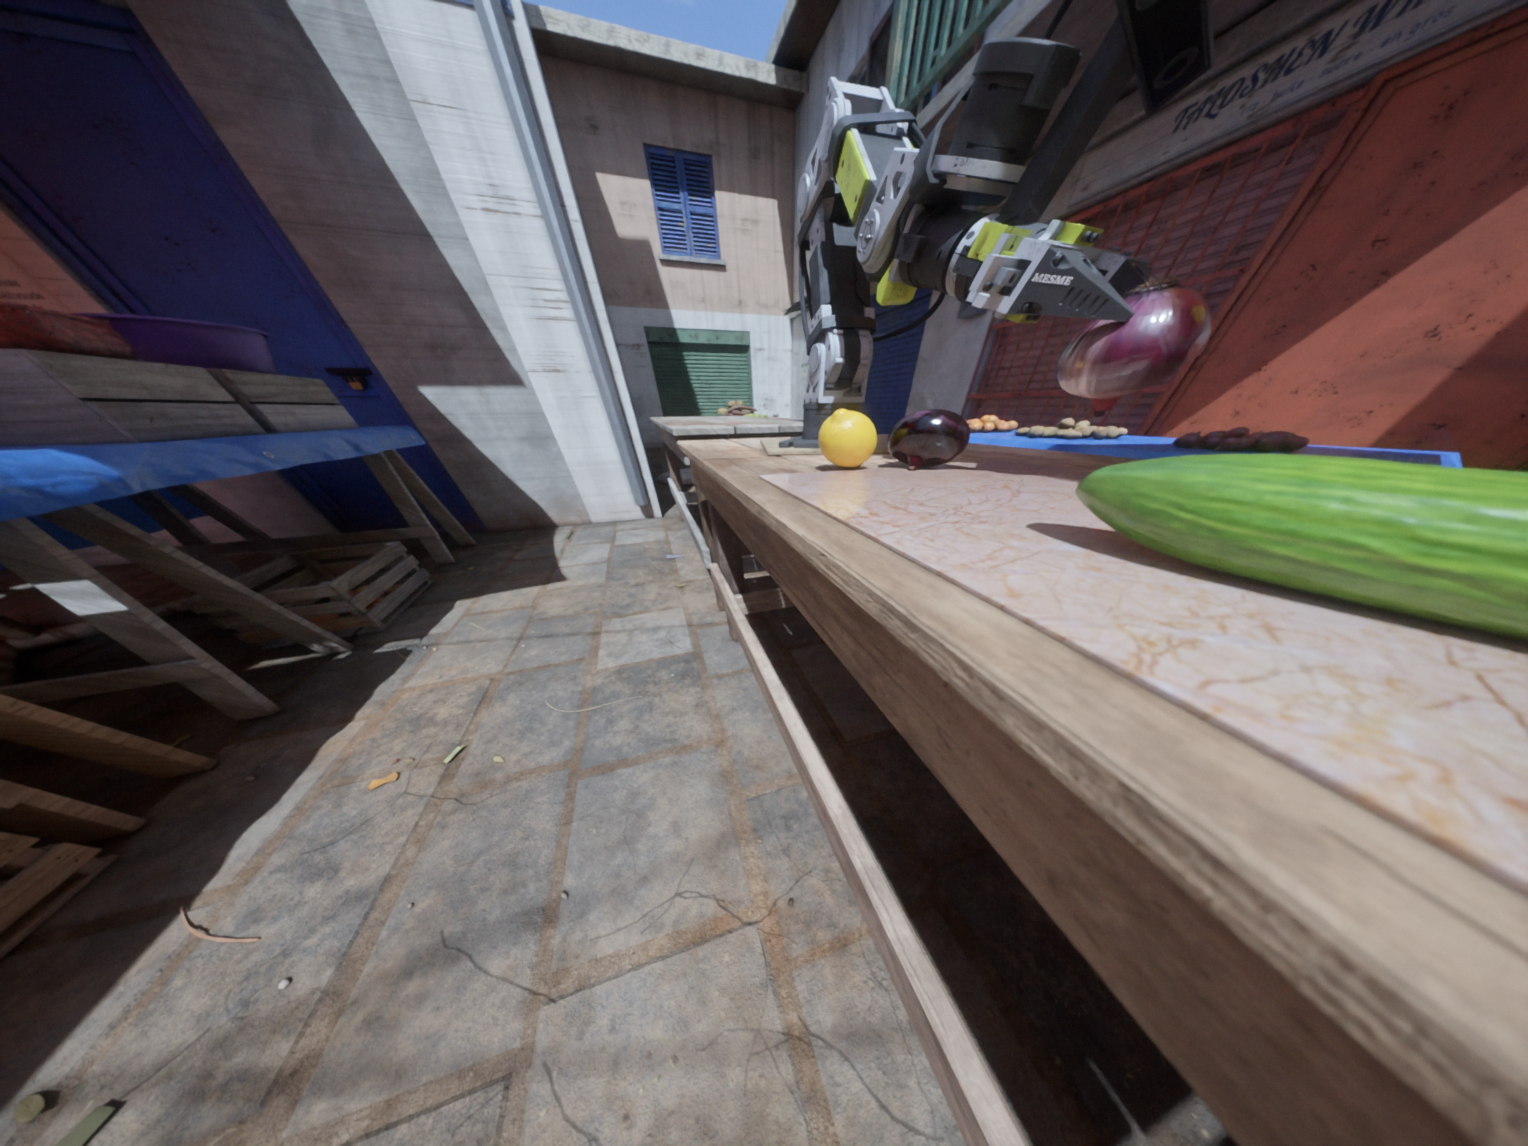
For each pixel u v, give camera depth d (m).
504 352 1.670
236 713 0.840
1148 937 0.087
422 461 1.897
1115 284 0.264
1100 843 0.092
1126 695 0.084
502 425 1.852
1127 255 0.259
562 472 2.083
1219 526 0.120
